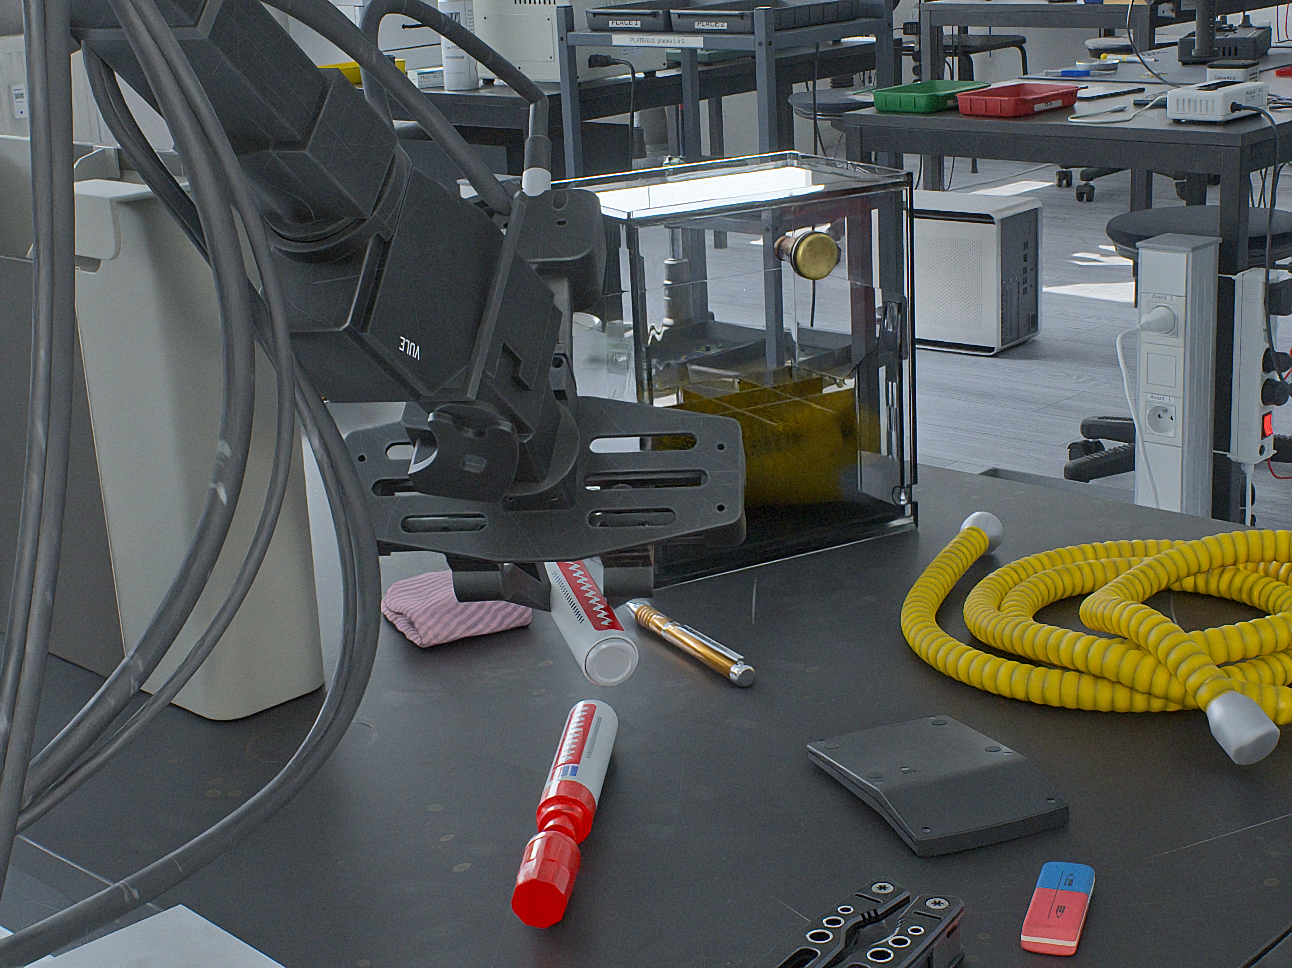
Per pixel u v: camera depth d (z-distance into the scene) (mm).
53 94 407
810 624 1081
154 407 960
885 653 1037
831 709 972
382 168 569
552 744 951
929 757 883
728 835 853
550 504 750
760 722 962
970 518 1166
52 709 1023
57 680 1061
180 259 928
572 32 3466
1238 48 3514
